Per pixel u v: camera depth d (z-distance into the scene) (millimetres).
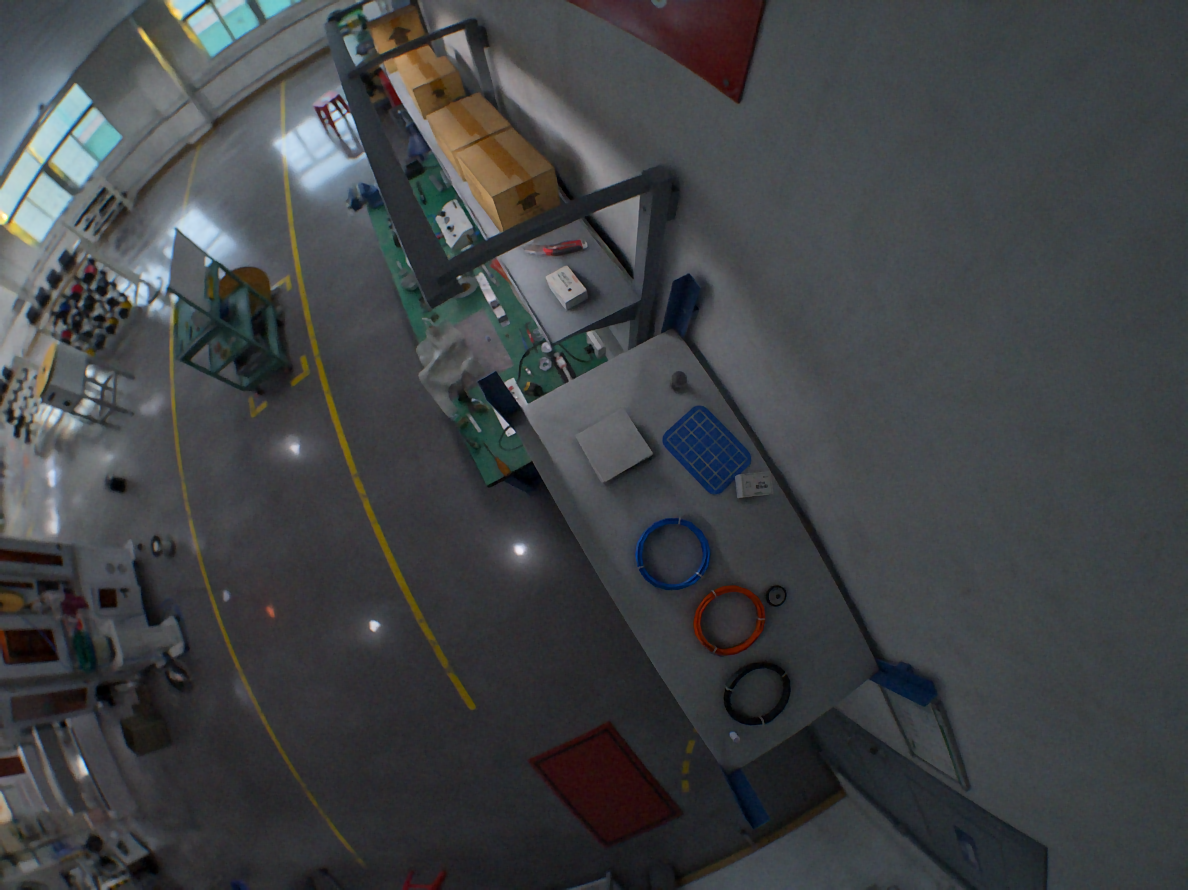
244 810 1837
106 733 1781
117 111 2073
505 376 1771
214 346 2173
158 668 2103
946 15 134
